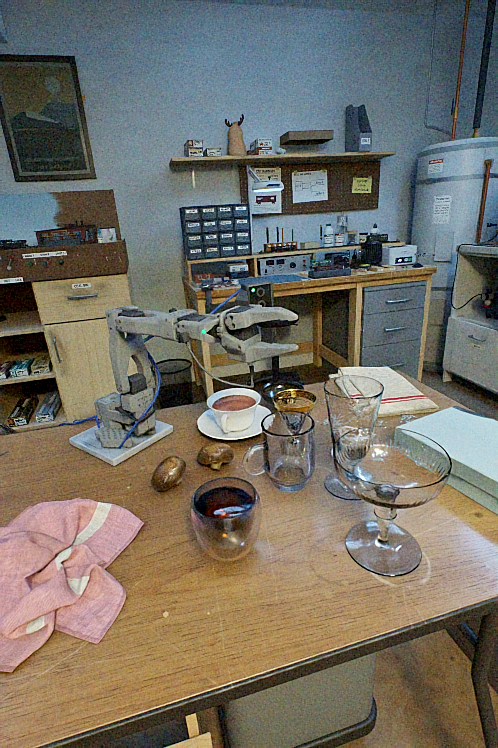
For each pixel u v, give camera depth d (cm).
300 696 78.2
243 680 35.9
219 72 241.6
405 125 281.0
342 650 37.8
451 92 281.5
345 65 258.2
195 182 258.5
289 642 38.8
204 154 244.7
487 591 42.6
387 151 263.9
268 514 55.7
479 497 55.0
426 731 91.9
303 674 37.3
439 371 290.5
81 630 41.2
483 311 262.5
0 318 228.3
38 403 255.1
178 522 55.3
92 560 48.6
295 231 286.0
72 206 244.4
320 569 46.5
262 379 275.5
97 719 33.7
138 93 234.7
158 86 236.1
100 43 222.5
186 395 279.7
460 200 252.3
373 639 38.6
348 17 249.5
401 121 279.3
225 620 41.3
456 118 265.3
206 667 37.1
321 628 39.9
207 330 51.7
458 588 43.1
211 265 278.8
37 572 47.6
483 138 240.2
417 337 260.7
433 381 275.8
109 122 235.8
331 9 245.7
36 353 258.3
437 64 272.7
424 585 43.7
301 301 305.3
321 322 304.0
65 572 47.6
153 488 62.8
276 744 81.6
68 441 78.5
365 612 41.2
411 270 241.9
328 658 37.5
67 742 32.4
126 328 60.7
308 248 259.1
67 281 203.4
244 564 47.9
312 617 41.1
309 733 83.3
